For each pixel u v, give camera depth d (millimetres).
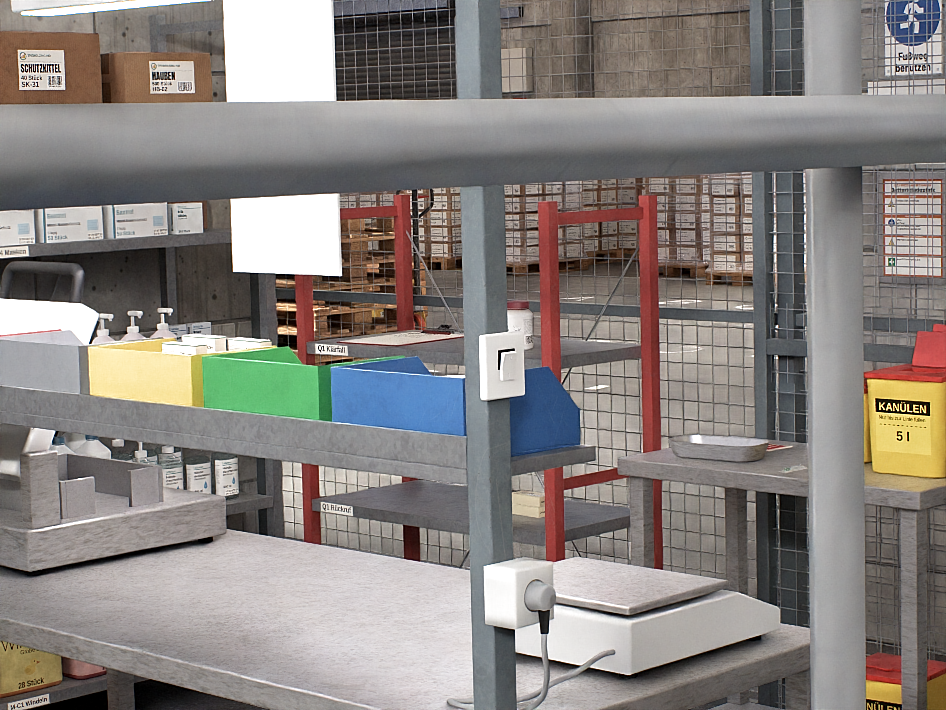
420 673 3011
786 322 5450
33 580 3721
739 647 3113
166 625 3350
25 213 5724
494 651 2683
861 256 101
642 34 33577
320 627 3309
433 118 78
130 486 3930
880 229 6654
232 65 2982
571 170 83
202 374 3098
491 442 2657
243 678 3024
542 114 82
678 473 4938
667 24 33217
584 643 2975
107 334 5956
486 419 2654
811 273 102
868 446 4883
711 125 88
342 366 2887
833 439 102
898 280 6625
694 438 5125
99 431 3217
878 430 4723
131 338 6011
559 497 5404
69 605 3513
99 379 3239
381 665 3062
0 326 3948
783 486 4735
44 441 3774
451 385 2719
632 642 2920
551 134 81
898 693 4709
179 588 3623
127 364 3187
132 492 3930
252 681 3011
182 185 70
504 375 2642
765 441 5007
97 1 3660
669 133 86
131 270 6606
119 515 3861
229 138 70
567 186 24804
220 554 3910
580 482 5486
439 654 3118
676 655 2990
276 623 3344
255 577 3697
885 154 99
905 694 4587
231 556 3888
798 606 5515
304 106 74
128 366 3186
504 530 2683
